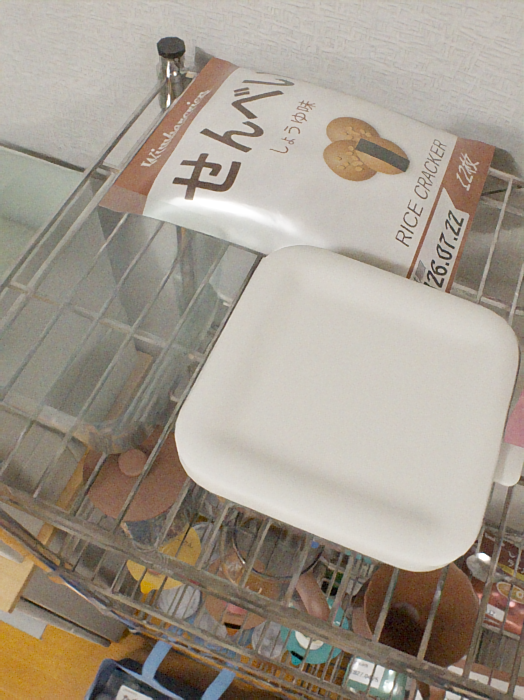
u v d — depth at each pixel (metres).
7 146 0.687
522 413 0.274
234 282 0.491
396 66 0.440
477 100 0.438
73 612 1.050
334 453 0.266
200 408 0.267
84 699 1.316
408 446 0.270
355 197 0.357
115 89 0.557
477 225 0.535
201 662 1.441
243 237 0.364
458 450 0.267
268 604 0.289
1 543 0.714
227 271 0.496
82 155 0.653
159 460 0.553
